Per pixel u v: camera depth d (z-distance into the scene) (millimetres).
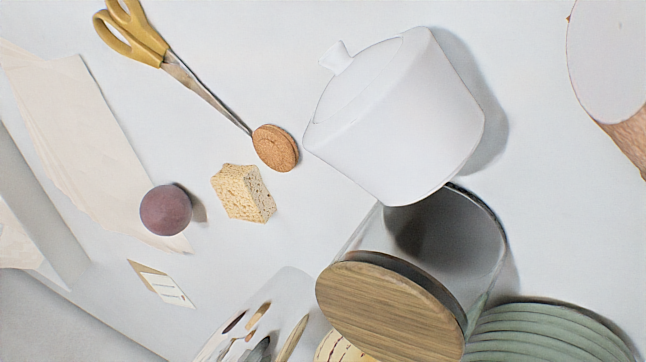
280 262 586
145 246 789
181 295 838
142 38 435
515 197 351
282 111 420
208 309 818
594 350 345
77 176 752
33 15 533
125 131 584
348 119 258
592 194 313
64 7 489
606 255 337
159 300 935
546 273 380
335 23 336
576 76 236
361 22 325
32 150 812
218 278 712
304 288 556
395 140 262
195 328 926
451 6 285
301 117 413
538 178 330
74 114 622
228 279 695
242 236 594
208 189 566
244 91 429
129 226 759
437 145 267
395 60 259
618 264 336
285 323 526
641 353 376
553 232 351
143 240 770
